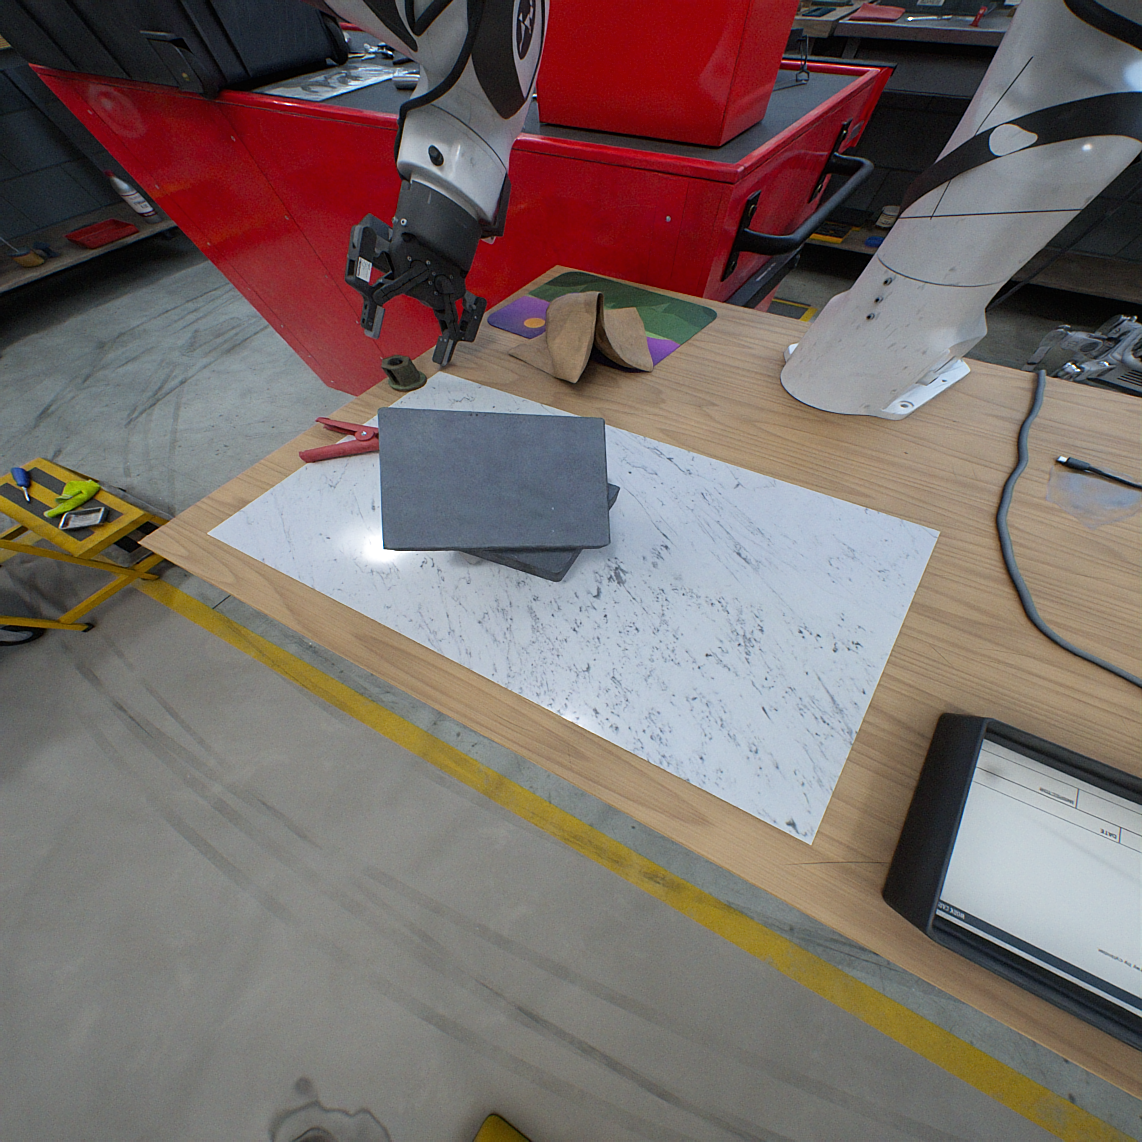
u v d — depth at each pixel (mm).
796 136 495
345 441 412
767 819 247
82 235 2048
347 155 610
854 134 894
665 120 470
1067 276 1704
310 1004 820
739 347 476
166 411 1712
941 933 208
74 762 1050
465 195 333
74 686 1147
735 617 311
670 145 485
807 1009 803
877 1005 803
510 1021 803
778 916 872
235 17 577
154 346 1942
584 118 502
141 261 2358
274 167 691
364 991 828
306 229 797
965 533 345
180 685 1142
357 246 336
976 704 277
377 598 325
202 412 1704
